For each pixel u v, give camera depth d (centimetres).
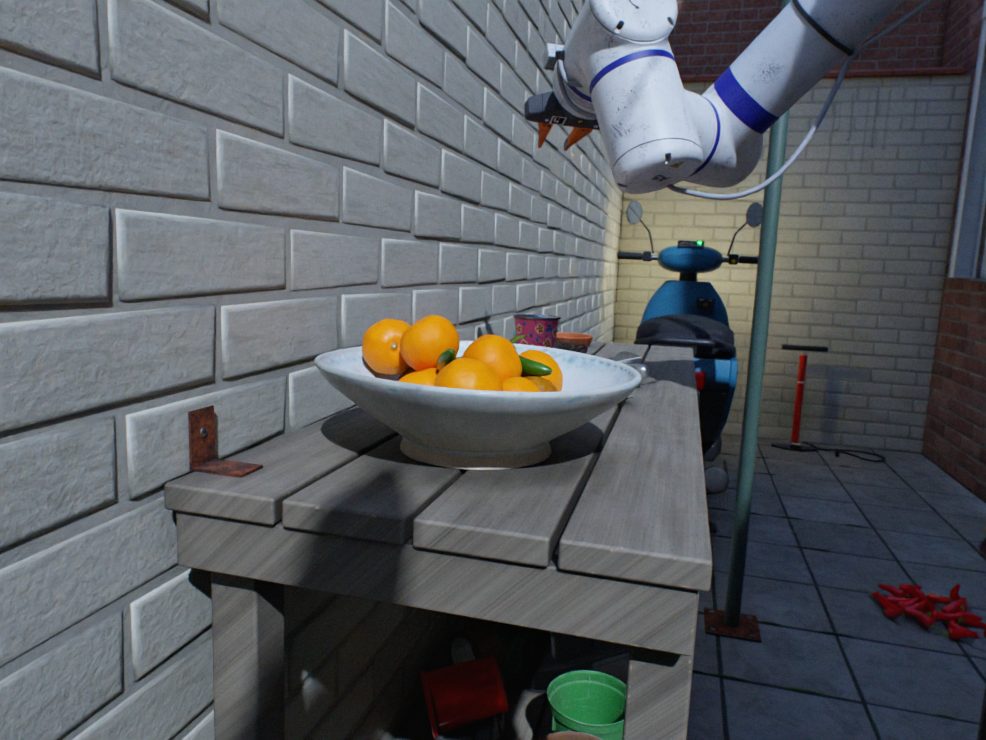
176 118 54.3
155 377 53.8
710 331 209.9
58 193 44.7
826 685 162.6
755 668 168.5
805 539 252.3
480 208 134.6
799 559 234.1
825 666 170.6
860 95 370.0
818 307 389.0
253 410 66.8
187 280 56.6
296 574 53.0
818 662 172.2
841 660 173.5
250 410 66.3
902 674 168.3
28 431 43.9
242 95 61.7
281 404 71.5
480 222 134.3
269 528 53.1
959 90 358.0
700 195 80.1
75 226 45.7
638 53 75.3
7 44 40.5
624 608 46.4
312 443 68.0
